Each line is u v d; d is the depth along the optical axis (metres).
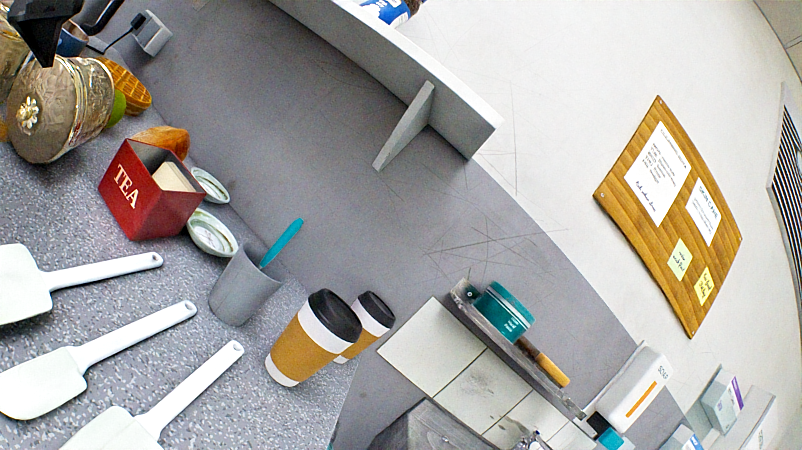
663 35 0.576
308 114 0.608
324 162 0.606
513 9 0.594
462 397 0.584
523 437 0.577
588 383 0.580
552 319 0.586
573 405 0.453
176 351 0.221
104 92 0.232
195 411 0.187
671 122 0.562
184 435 0.160
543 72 0.591
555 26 0.590
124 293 0.212
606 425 0.503
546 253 0.588
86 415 0.104
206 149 0.616
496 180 0.593
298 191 0.607
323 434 0.283
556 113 0.589
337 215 0.604
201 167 0.616
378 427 0.597
